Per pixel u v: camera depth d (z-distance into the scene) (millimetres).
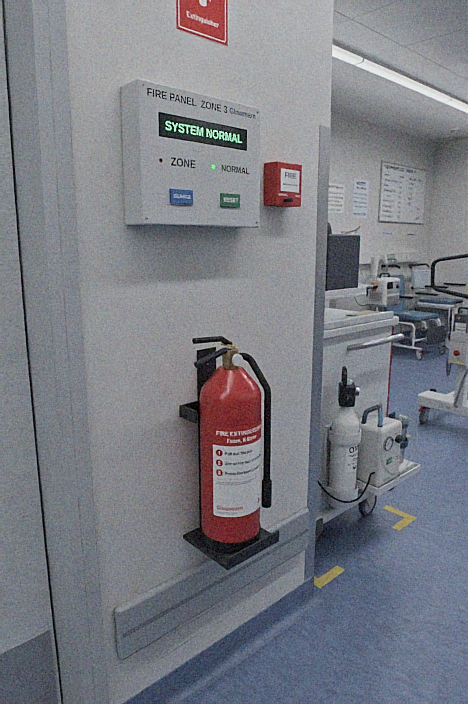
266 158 1310
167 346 1188
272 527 1539
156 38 1045
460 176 6360
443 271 6706
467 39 3198
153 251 1122
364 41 3268
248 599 1541
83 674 1148
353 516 2342
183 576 1311
